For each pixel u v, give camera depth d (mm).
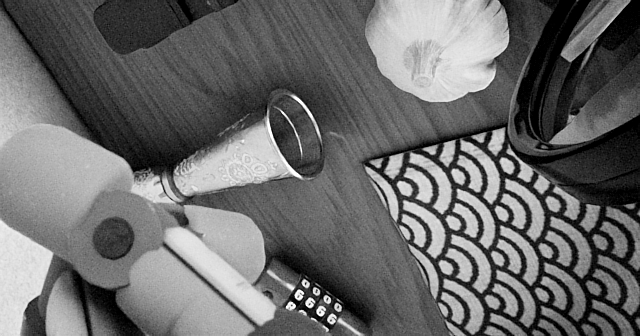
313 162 436
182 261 126
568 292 434
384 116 430
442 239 447
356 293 488
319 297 479
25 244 447
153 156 497
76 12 471
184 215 169
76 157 134
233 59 448
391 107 426
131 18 379
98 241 128
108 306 137
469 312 462
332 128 444
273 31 432
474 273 449
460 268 451
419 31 356
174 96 472
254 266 169
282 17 426
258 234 172
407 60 361
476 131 415
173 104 475
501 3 383
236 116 463
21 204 133
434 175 430
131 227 128
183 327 123
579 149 220
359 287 485
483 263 444
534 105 291
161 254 126
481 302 456
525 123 280
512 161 411
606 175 218
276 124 449
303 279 482
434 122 421
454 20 352
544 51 315
